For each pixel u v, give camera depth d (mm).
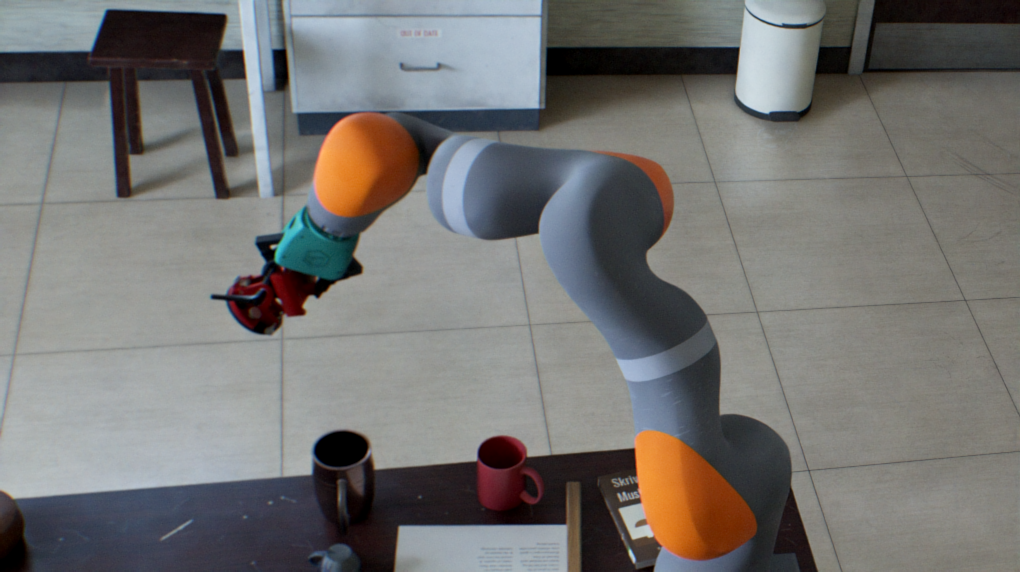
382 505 2595
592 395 3937
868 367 4206
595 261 2018
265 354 3836
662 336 2106
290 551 2489
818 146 4958
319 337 3915
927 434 4050
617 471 2749
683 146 4826
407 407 3790
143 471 3491
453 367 3922
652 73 5096
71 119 4391
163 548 2447
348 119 2169
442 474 2670
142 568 2411
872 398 4116
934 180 4931
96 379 3672
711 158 4804
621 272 2042
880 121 5133
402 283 4123
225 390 3722
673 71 5115
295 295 2371
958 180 4955
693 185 4683
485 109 4648
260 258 4096
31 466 3442
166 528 2477
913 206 4804
